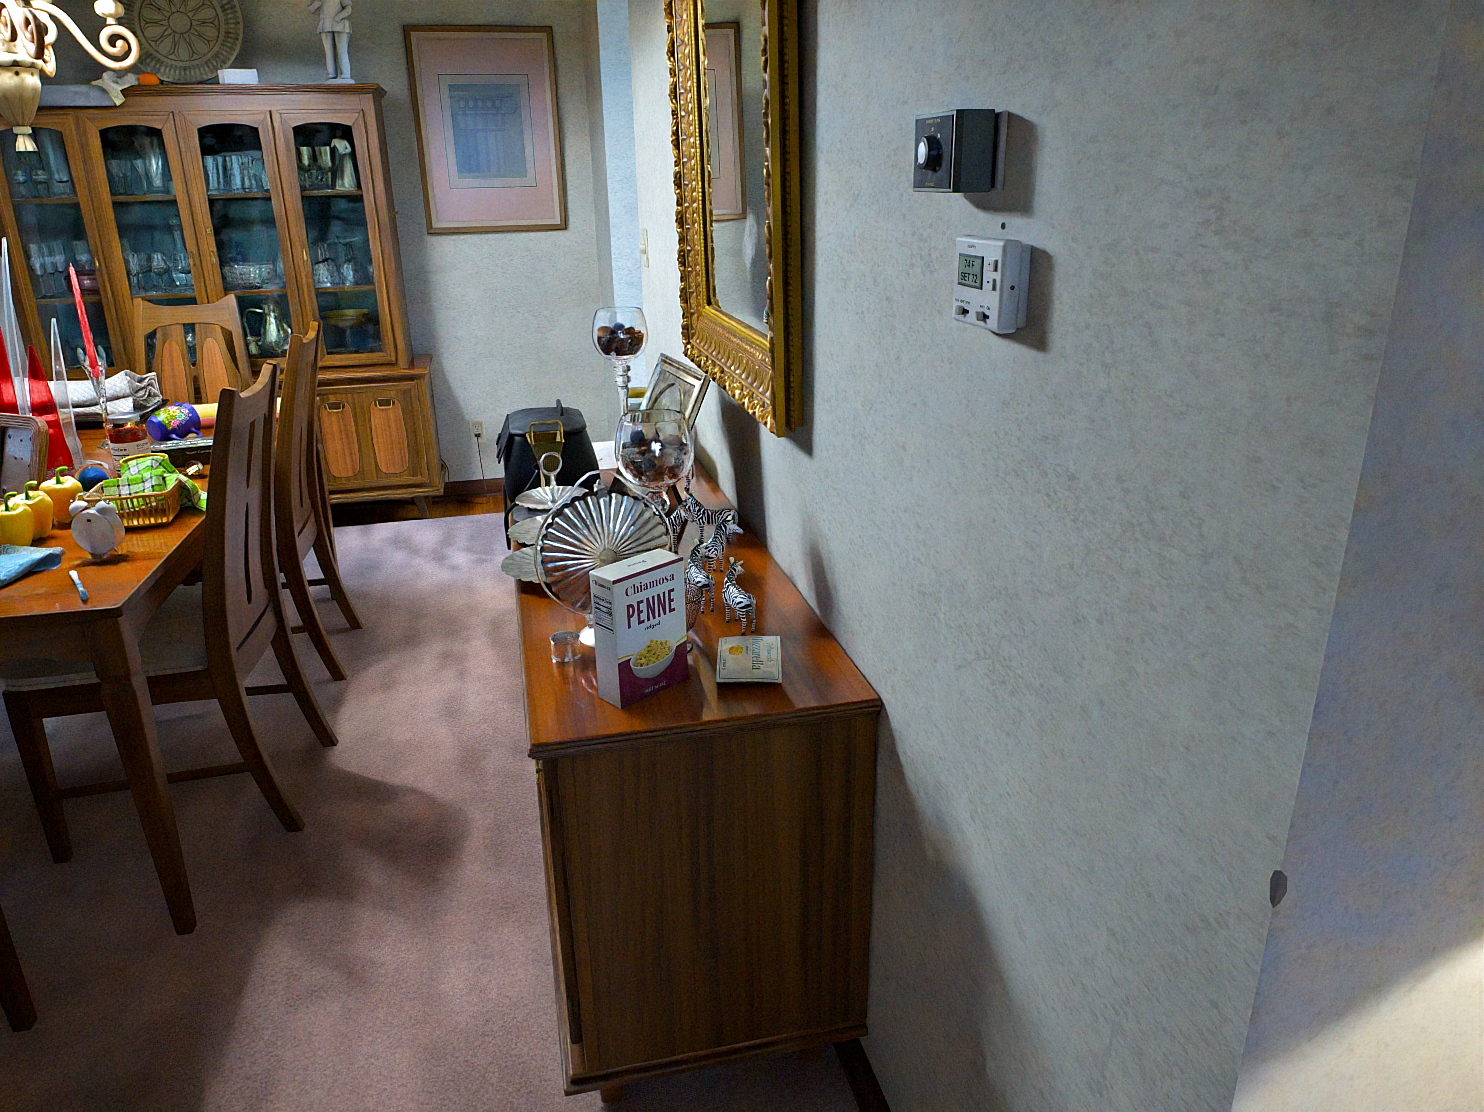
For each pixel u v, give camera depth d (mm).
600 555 1564
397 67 4295
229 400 2089
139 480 2288
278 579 2609
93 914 2146
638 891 1459
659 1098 1696
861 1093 1687
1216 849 743
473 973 1972
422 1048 1802
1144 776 824
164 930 2097
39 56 2220
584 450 2251
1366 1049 767
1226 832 730
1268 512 659
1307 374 615
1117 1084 910
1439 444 589
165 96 3816
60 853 2303
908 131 1156
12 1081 1742
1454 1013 778
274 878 2251
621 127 4001
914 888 1379
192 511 2334
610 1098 1685
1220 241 677
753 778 1439
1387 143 543
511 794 2546
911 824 1366
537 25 4362
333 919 2123
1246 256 655
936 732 1249
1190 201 702
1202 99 680
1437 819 698
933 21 1065
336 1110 1682
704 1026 1571
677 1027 1559
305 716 2735
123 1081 1741
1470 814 704
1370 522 597
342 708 2977
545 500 1856
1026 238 924
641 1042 1553
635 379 4347
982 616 1091
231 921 2121
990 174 949
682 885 1473
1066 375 881
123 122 3799
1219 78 662
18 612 1794
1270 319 640
